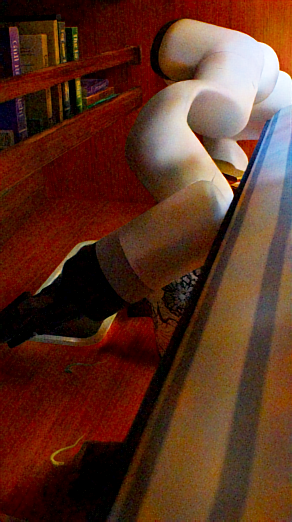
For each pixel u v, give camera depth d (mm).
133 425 148
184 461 117
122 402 767
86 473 597
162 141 562
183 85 614
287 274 180
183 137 570
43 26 986
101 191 1538
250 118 1071
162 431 131
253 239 224
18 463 665
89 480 591
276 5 1232
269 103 1038
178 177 579
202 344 161
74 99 1113
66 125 980
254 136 1171
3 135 899
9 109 878
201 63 737
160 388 163
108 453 600
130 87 1400
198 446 120
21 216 1404
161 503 108
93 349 887
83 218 1426
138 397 777
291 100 1044
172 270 555
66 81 986
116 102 1220
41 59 959
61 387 800
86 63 1057
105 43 1372
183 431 127
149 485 115
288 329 148
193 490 108
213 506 102
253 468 107
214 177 601
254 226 238
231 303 178
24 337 661
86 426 724
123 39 1356
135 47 1339
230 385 136
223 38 744
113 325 952
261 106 1042
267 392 127
